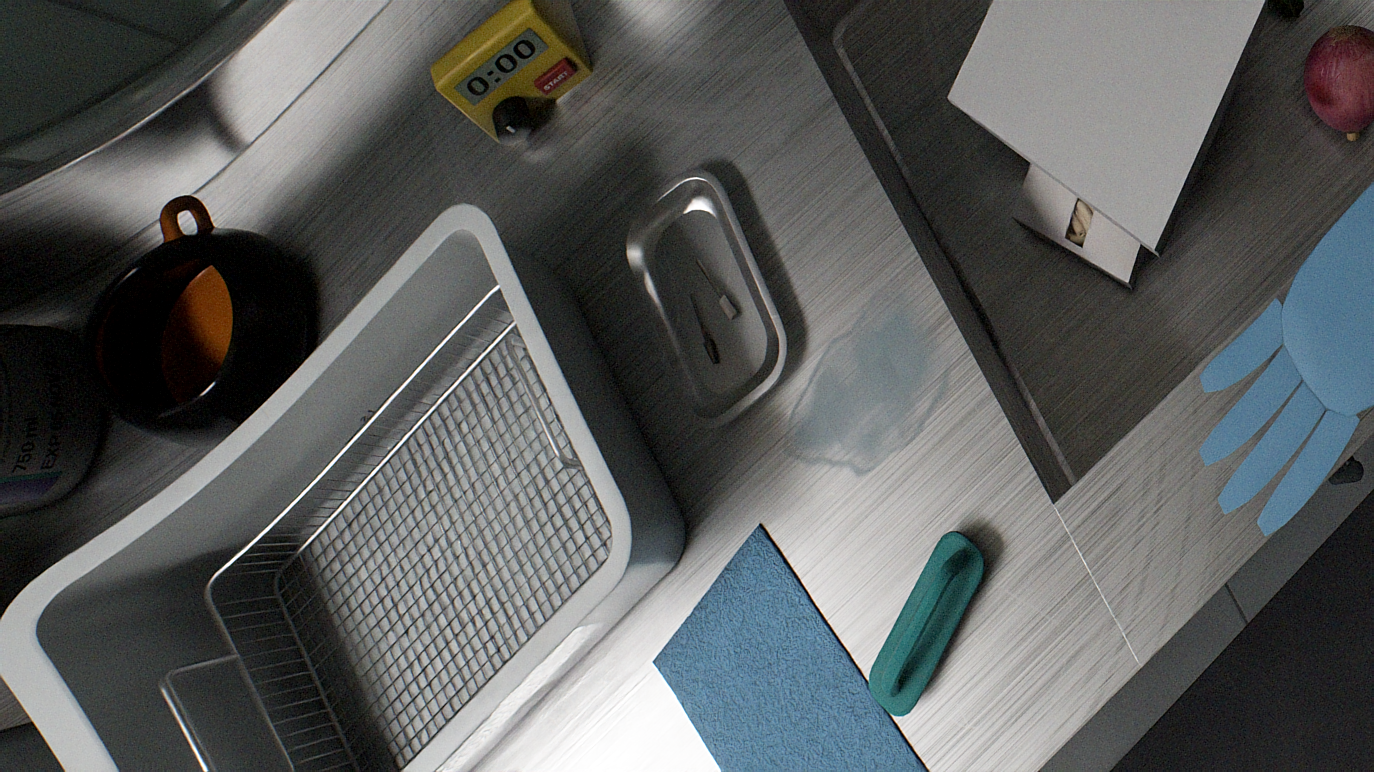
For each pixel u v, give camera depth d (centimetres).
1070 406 106.9
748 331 87.3
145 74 77.3
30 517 82.1
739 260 87.8
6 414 78.7
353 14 86.5
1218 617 173.8
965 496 86.9
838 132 89.9
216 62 79.5
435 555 83.2
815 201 89.1
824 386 87.3
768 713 83.6
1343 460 89.0
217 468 71.5
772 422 86.7
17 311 83.9
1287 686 172.8
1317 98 106.9
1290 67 112.5
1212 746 170.9
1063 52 96.6
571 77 88.2
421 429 84.1
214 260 79.2
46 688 69.4
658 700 83.5
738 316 87.4
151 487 82.6
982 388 88.0
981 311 107.4
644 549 77.4
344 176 86.8
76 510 82.2
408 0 89.1
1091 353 107.7
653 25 90.1
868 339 87.9
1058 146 95.7
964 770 84.3
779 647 84.3
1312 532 176.3
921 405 87.6
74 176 78.7
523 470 84.6
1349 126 107.7
